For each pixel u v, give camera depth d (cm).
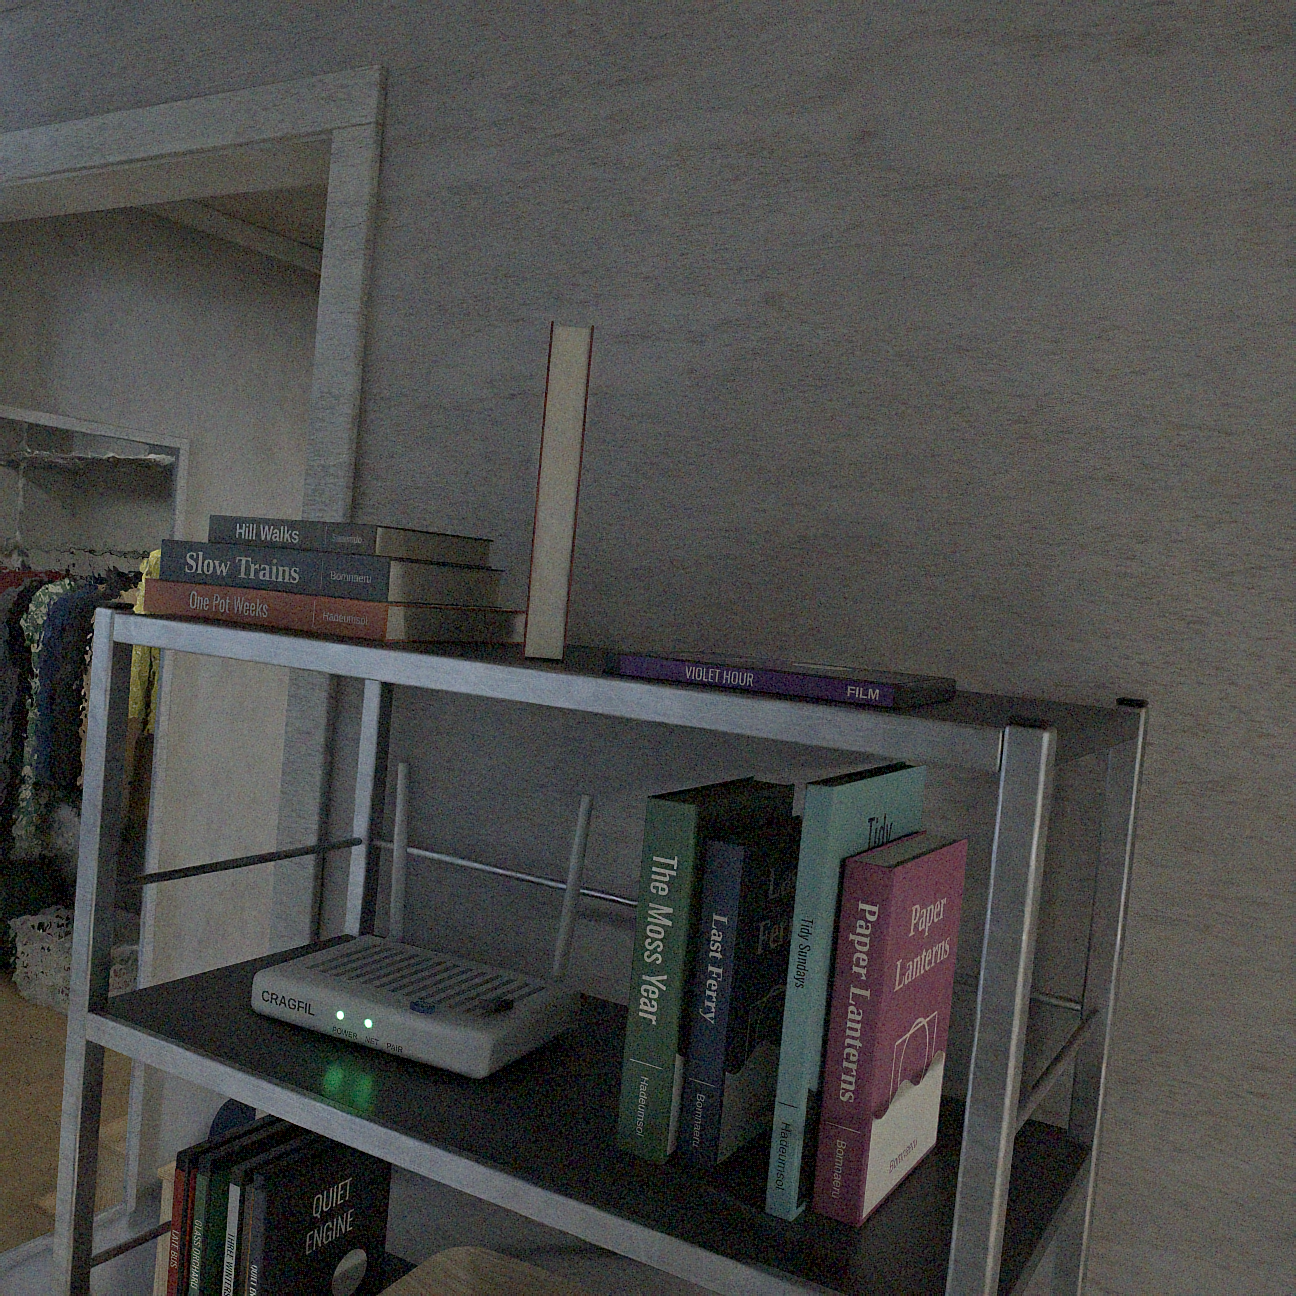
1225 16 79.3
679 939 71.3
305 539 88.7
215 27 126.2
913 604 89.3
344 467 115.1
